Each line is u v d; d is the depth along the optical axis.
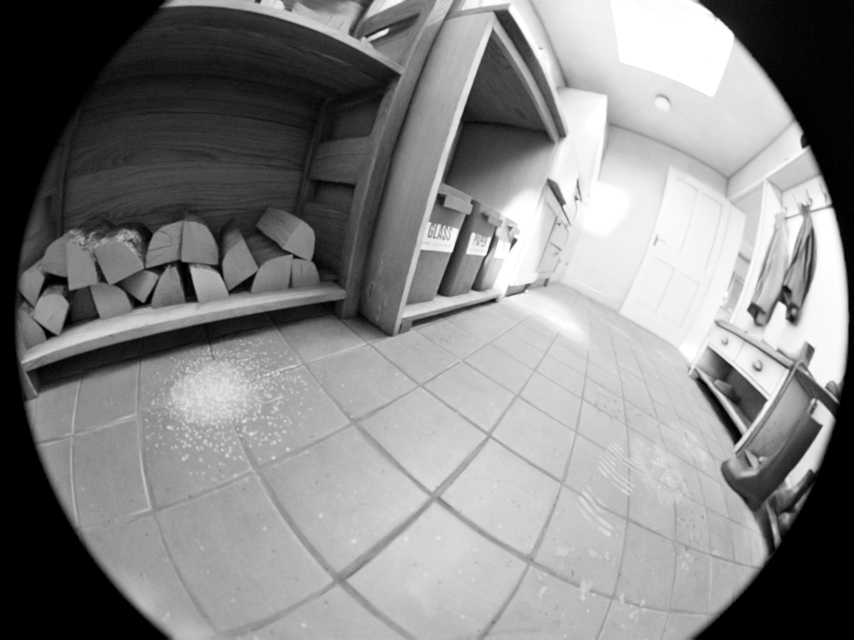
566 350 0.829
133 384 0.186
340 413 0.338
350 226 0.505
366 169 0.446
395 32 0.381
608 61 0.936
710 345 0.940
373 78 0.366
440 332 0.680
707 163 1.238
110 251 0.141
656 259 1.961
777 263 0.418
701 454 0.379
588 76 1.301
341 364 0.439
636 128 1.689
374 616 0.106
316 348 0.458
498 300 1.114
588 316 1.554
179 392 0.234
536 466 0.334
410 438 0.336
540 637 0.081
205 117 0.298
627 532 0.207
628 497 0.275
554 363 0.700
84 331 0.112
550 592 0.139
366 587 0.134
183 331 0.340
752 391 0.548
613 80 1.153
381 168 0.453
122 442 0.112
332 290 0.535
